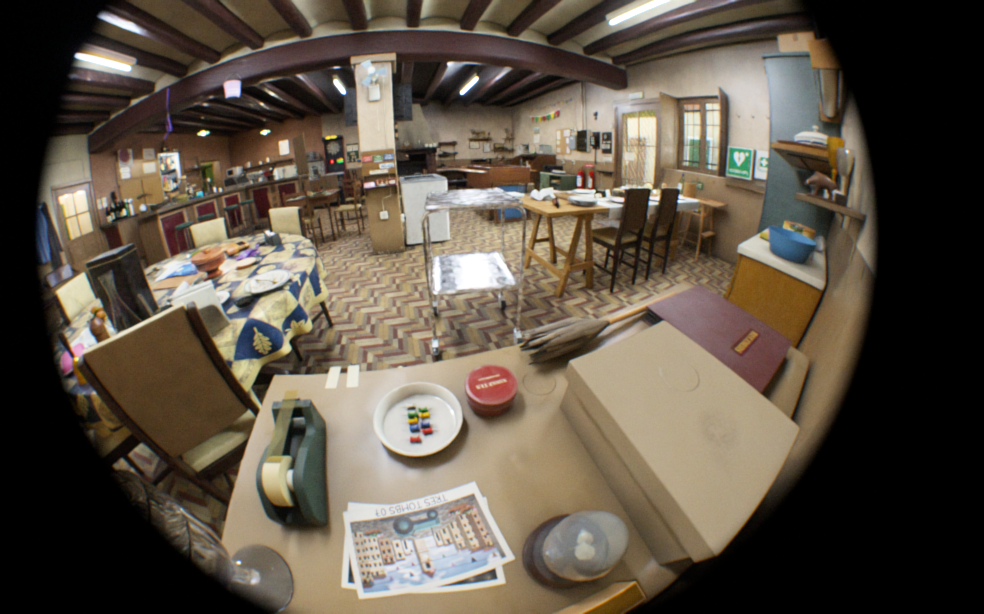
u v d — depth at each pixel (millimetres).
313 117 6254
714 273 1886
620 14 1559
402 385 337
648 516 93
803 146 290
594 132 4284
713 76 1718
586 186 4859
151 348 233
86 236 1148
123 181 1953
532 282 2206
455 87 5354
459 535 133
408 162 7289
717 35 1250
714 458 88
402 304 1966
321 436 227
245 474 151
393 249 3057
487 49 2584
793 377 138
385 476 197
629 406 177
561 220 4191
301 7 1547
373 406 296
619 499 135
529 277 2302
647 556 64
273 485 119
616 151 3841
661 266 2228
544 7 1811
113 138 1293
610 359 243
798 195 210
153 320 247
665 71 2408
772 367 164
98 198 1385
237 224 3812
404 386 312
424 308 1906
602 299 1823
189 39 1124
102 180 1442
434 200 1309
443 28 2382
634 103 3169
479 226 4036
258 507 118
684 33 1637
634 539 88
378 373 359
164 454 184
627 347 255
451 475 202
